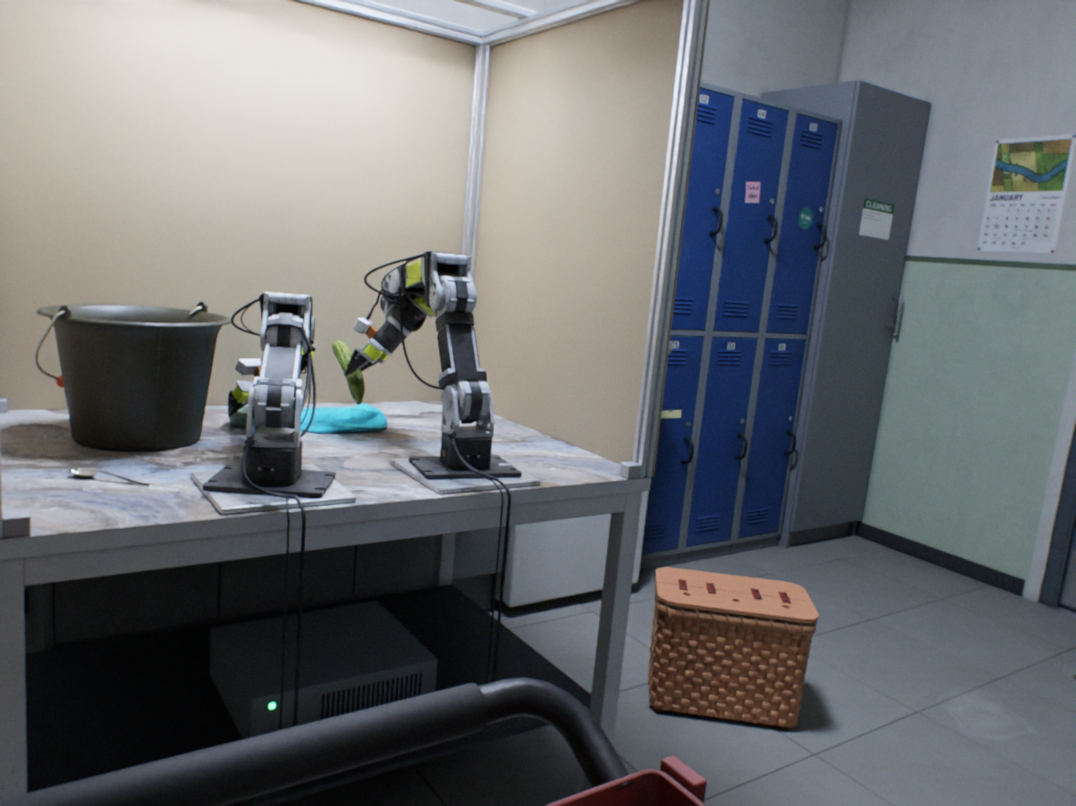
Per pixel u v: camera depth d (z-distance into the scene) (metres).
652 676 2.218
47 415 1.702
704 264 3.085
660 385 1.618
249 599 2.222
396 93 2.032
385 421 1.879
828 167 3.367
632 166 1.679
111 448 1.482
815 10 3.788
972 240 3.458
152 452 1.501
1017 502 3.337
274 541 1.257
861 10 3.851
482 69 2.112
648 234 1.644
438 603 2.206
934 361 3.605
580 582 2.829
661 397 1.625
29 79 1.625
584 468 1.673
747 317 3.272
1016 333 3.324
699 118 2.932
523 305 2.023
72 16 1.644
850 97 3.334
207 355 1.552
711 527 3.392
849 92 3.337
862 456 3.809
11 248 1.662
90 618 2.007
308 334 1.485
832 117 3.323
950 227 3.532
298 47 1.887
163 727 1.557
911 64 3.657
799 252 3.369
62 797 0.409
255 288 1.938
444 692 0.536
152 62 1.734
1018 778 2.066
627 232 1.697
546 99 1.922
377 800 1.764
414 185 2.104
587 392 1.820
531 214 1.985
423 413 2.073
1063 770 2.120
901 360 3.731
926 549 3.653
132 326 1.416
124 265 1.779
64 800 0.408
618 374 1.731
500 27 2.023
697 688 2.178
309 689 1.542
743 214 3.149
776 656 2.139
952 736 2.232
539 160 1.952
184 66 1.768
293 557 2.269
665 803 0.537
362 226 2.050
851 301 3.541
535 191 1.969
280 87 1.882
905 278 3.705
